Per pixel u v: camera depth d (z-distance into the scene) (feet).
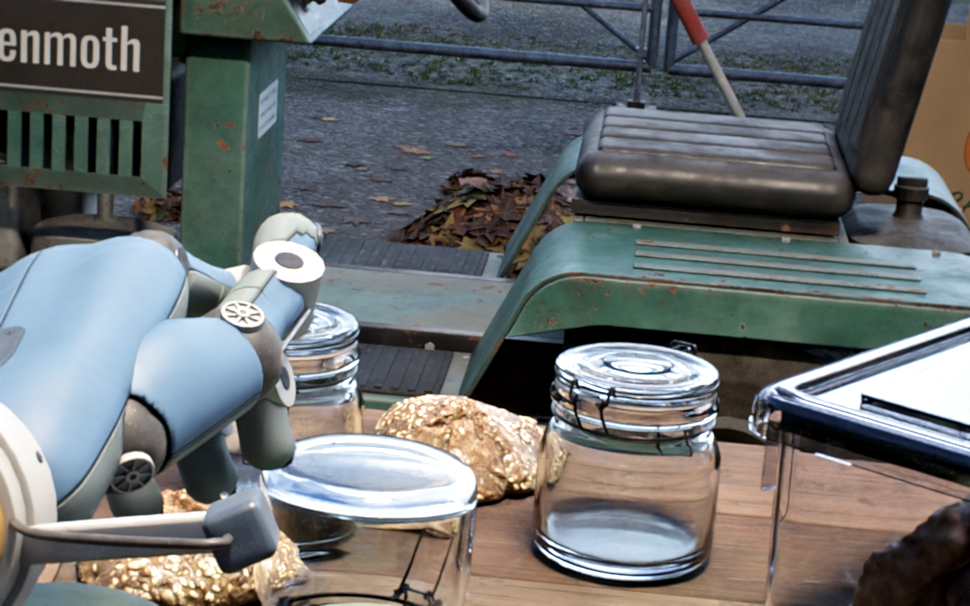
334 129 22.374
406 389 10.367
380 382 10.417
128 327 2.574
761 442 10.305
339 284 11.873
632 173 10.699
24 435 2.328
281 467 3.064
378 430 4.332
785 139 11.334
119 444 2.478
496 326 10.429
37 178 10.877
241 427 3.048
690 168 10.699
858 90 11.134
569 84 25.963
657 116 11.691
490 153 21.740
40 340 2.530
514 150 21.969
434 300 11.692
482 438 4.242
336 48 27.328
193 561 3.578
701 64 28.157
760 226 10.799
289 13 10.636
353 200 19.316
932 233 11.072
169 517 2.157
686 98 25.583
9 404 2.394
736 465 4.501
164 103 10.721
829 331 9.762
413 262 12.697
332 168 20.546
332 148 21.441
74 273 2.684
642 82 26.469
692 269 9.939
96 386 2.465
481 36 29.181
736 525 4.170
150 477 2.532
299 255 2.900
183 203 11.101
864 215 11.362
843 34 31.824
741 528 4.157
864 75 11.063
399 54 27.152
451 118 23.405
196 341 2.621
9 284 2.700
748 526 4.170
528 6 32.394
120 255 2.686
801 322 9.763
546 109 24.319
